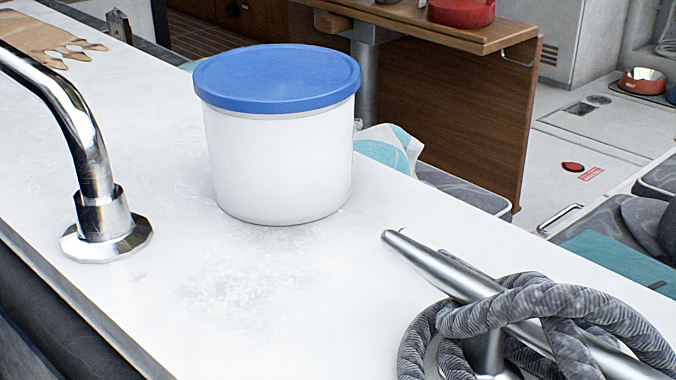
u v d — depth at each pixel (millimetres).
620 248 898
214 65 484
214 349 371
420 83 1492
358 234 467
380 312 397
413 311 397
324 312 397
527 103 1305
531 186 2145
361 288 416
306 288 416
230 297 409
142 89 700
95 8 2409
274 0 3215
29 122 631
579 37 2710
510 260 440
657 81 2753
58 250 453
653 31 3035
